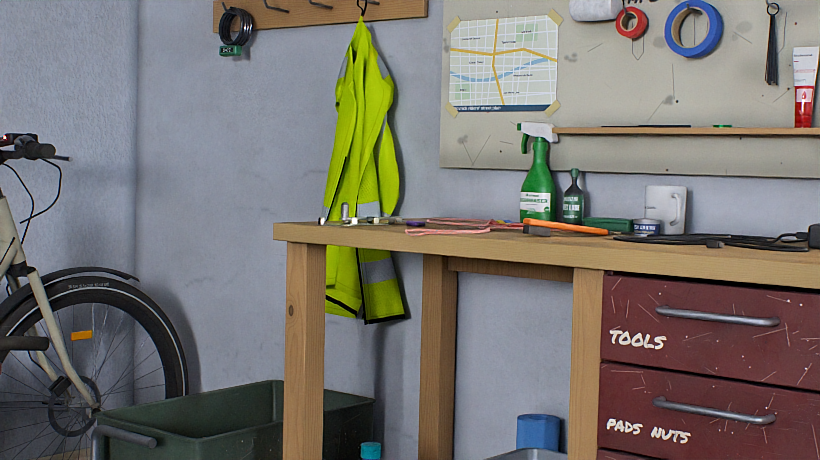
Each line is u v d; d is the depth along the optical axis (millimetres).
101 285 3068
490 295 2746
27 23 3283
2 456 3300
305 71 3115
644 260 1870
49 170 3363
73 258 3440
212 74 3355
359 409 2814
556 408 2637
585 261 1941
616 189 2523
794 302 1727
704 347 1821
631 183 2499
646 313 1884
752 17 2282
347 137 2854
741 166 2306
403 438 2931
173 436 2472
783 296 1738
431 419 2778
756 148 2285
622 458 1920
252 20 3213
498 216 2725
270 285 3225
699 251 1887
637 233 2268
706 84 2348
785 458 1743
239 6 3245
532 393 2678
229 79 3309
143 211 3577
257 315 3263
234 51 3158
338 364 3068
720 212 2371
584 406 1985
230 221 3323
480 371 2771
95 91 3465
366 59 2883
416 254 2887
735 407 1791
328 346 3090
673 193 2309
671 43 2341
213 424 2924
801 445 1727
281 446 2622
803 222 2262
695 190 2405
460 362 2809
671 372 1862
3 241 2857
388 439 2964
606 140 2498
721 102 2329
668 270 1844
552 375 2642
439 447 2776
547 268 2580
